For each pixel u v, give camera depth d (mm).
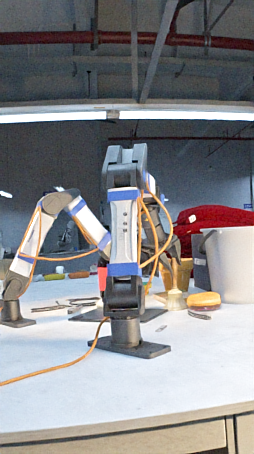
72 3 5453
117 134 12174
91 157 10819
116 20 5681
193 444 570
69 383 651
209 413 554
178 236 2094
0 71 5073
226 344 862
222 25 6185
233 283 1303
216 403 564
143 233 1271
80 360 755
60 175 10604
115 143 15296
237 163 16838
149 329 1024
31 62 5002
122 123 12191
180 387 629
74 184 10740
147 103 2639
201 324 1058
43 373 700
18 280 1121
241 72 6104
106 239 1284
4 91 8126
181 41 5150
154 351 794
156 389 623
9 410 537
